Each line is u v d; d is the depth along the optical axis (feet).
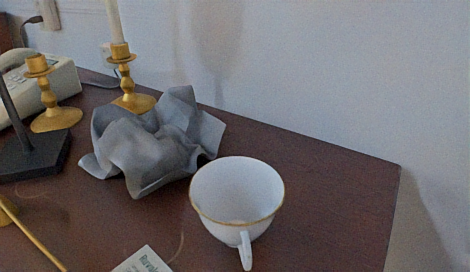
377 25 1.022
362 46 1.092
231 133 1.402
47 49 2.737
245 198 0.900
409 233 1.362
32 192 1.026
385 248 0.820
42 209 0.952
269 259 0.801
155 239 0.861
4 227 0.868
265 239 0.862
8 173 1.044
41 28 2.344
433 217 1.244
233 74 1.529
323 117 1.344
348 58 1.147
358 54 1.116
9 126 1.476
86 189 1.051
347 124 1.290
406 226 1.354
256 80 1.462
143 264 0.777
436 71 0.975
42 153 1.163
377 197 1.009
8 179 1.057
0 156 1.139
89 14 2.026
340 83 1.217
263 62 1.387
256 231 0.699
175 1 1.513
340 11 1.075
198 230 0.892
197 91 1.754
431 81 1.001
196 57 1.623
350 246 0.831
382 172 1.132
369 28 1.044
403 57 1.022
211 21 1.445
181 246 0.840
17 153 1.161
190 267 0.779
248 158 0.866
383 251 0.810
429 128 1.083
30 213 0.932
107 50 1.898
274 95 1.443
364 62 1.117
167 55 1.754
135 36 1.842
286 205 0.984
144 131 1.018
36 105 1.559
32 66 1.285
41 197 1.005
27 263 0.758
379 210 0.953
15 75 1.599
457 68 0.927
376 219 0.919
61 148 1.201
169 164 1.068
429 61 0.974
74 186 1.064
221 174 0.875
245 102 1.575
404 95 1.085
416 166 1.187
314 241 0.852
